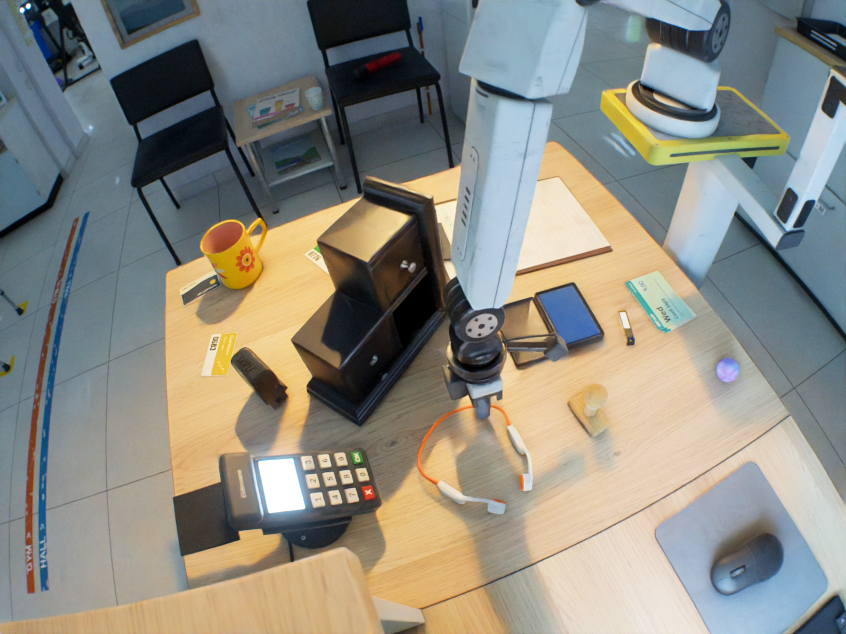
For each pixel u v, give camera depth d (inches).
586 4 10.70
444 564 21.13
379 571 21.23
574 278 30.18
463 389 22.42
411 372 27.54
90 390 65.77
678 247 30.88
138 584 47.47
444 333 28.85
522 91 11.72
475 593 20.15
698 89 19.60
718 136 20.70
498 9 11.36
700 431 23.13
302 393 27.53
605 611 18.74
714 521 20.08
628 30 124.27
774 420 22.63
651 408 24.37
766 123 21.38
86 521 52.67
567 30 10.81
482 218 14.82
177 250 82.37
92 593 46.56
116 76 63.81
